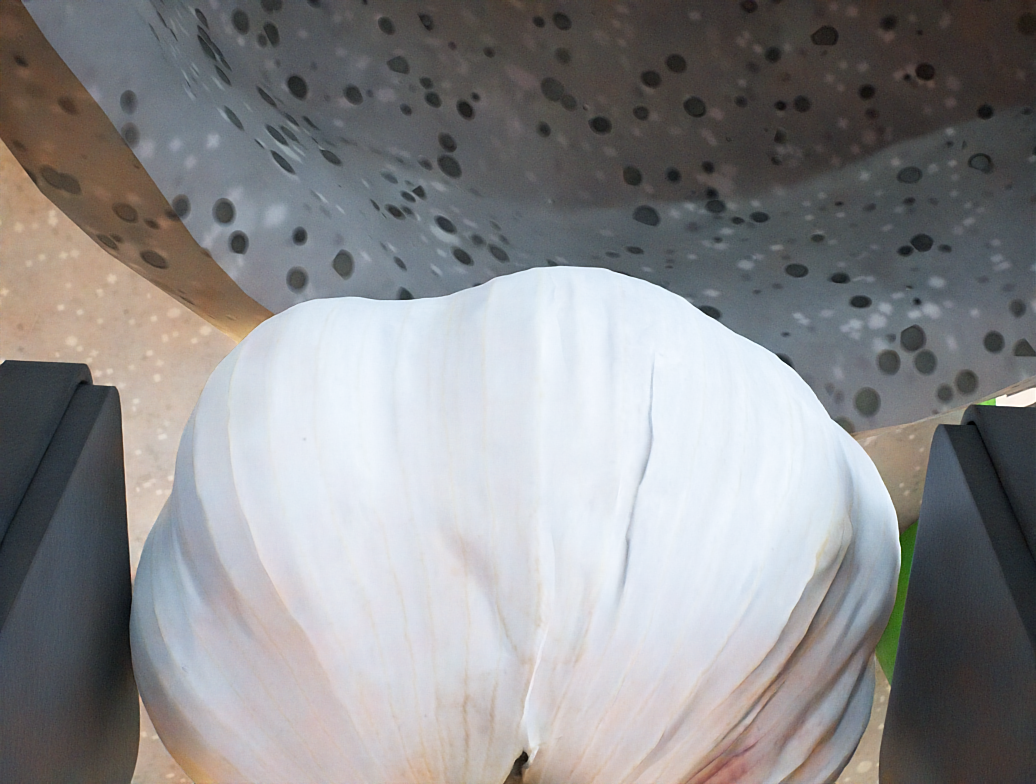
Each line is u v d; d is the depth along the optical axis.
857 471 0.125
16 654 0.096
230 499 0.113
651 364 0.112
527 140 0.245
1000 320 0.234
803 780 0.120
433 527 0.110
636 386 0.110
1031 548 0.104
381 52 0.236
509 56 0.248
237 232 0.193
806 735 0.119
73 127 0.182
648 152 0.252
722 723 0.112
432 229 0.223
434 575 0.110
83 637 0.112
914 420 0.232
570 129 0.249
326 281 0.201
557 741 0.109
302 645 0.111
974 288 0.236
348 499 0.111
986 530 0.107
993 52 0.256
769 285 0.239
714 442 0.112
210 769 0.117
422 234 0.220
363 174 0.220
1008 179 0.247
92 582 0.114
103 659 0.118
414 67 0.238
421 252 0.217
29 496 0.105
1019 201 0.244
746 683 0.112
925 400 0.232
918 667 0.122
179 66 0.191
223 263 0.192
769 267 0.242
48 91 0.179
